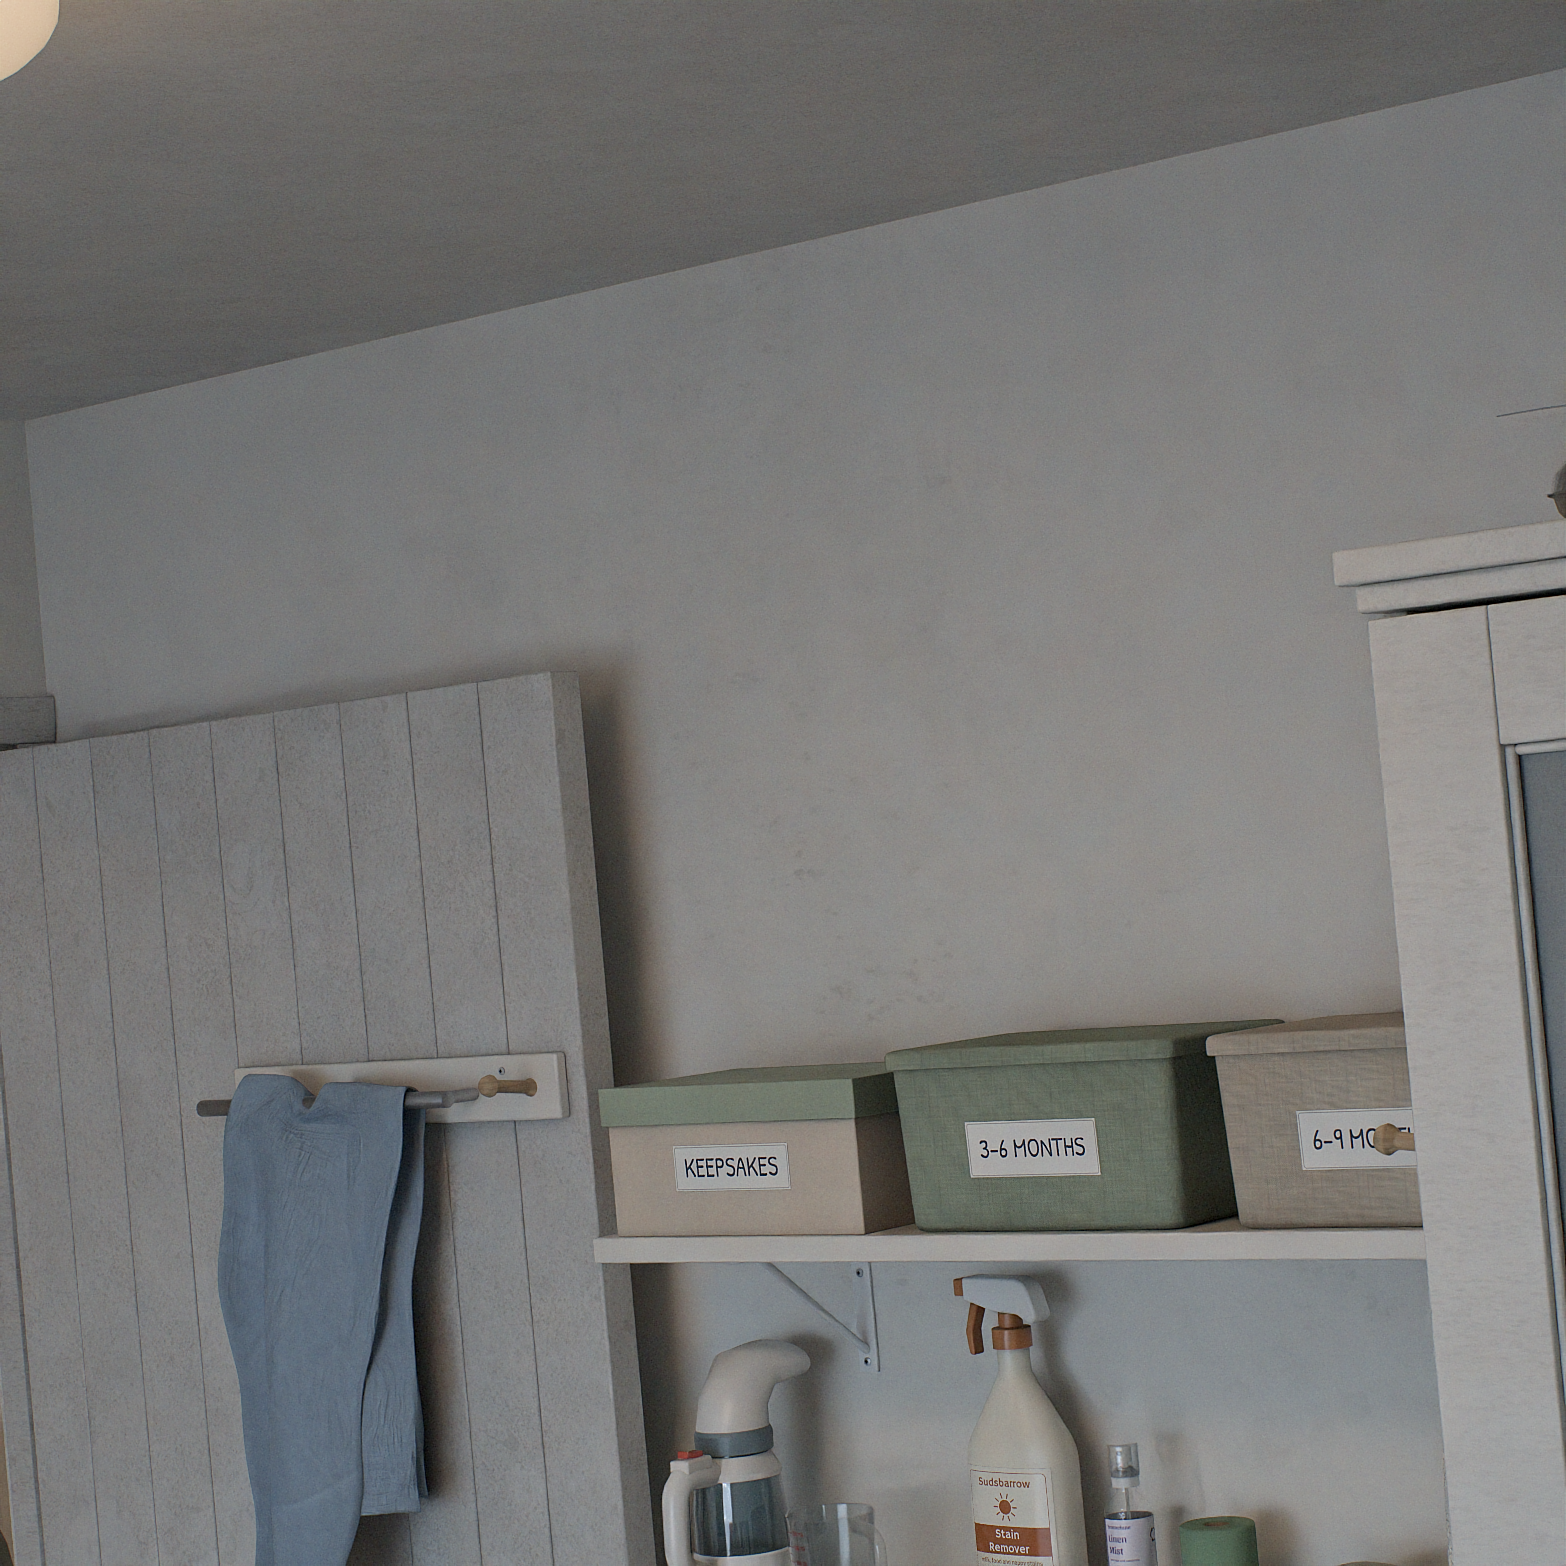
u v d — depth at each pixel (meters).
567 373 3.399
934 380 3.134
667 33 2.389
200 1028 3.577
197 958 3.576
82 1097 3.702
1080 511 3.044
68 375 3.603
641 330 3.340
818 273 3.209
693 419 3.305
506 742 3.284
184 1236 3.605
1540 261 2.771
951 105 2.695
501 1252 3.313
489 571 3.470
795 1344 3.268
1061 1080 2.826
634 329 3.345
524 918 3.277
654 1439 3.378
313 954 3.464
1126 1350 3.044
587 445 3.386
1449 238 2.819
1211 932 2.978
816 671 3.226
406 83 2.466
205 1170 3.581
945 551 3.133
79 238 2.907
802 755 3.239
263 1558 3.443
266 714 3.496
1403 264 2.845
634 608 3.357
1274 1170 2.714
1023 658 3.085
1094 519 3.035
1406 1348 2.877
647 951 3.362
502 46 2.384
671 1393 3.363
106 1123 3.679
